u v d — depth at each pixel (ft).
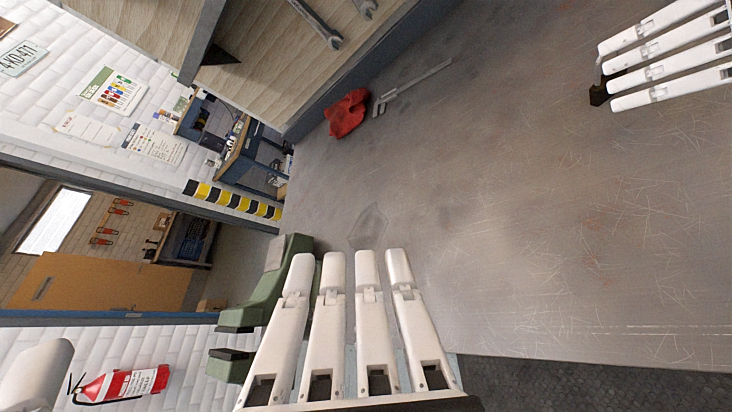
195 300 13.590
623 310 0.735
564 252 0.886
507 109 1.258
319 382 0.260
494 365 3.163
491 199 1.149
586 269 0.827
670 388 2.176
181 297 13.173
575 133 0.998
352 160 2.163
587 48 1.083
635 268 0.748
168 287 12.907
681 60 0.603
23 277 10.572
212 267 14.510
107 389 4.635
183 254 15.311
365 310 0.349
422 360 0.274
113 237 13.186
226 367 1.271
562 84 1.105
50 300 9.913
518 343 0.886
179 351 5.978
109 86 6.748
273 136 10.664
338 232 1.923
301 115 2.953
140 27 1.984
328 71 2.369
